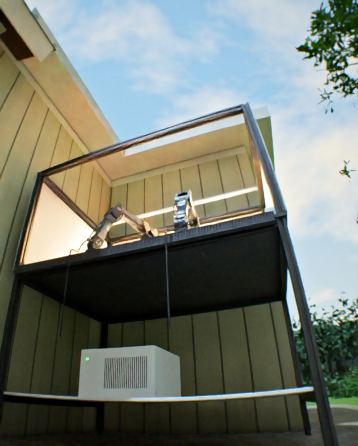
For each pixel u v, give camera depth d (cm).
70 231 221.8
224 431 181.2
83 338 230.6
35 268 148.6
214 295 186.6
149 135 168.9
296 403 173.1
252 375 193.1
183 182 305.5
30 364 170.9
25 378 164.0
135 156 315.9
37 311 188.8
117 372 136.3
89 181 297.1
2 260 169.9
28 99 223.0
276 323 204.4
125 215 185.3
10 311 146.6
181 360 218.0
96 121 276.4
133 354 138.0
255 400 184.0
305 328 89.8
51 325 198.6
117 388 132.3
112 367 138.7
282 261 137.8
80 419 200.7
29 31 174.8
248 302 195.5
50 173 195.7
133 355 137.7
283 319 203.8
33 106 228.1
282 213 112.3
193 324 228.9
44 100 245.0
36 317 186.6
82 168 288.4
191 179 303.4
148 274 158.3
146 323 244.5
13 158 195.9
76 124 278.9
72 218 228.1
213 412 190.3
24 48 200.6
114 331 251.8
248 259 143.5
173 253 138.0
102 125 280.6
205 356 212.7
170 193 304.9
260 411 179.3
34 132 224.0
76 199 266.4
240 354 203.7
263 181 190.8
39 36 181.8
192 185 299.0
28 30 174.0
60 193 212.7
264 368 192.3
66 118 272.5
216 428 184.1
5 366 133.2
